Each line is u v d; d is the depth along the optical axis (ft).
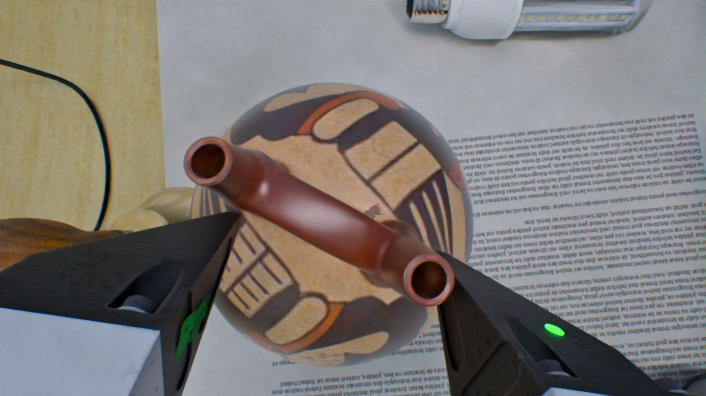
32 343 0.167
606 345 0.292
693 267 0.847
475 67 0.916
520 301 0.338
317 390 0.856
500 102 0.905
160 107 0.943
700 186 0.864
